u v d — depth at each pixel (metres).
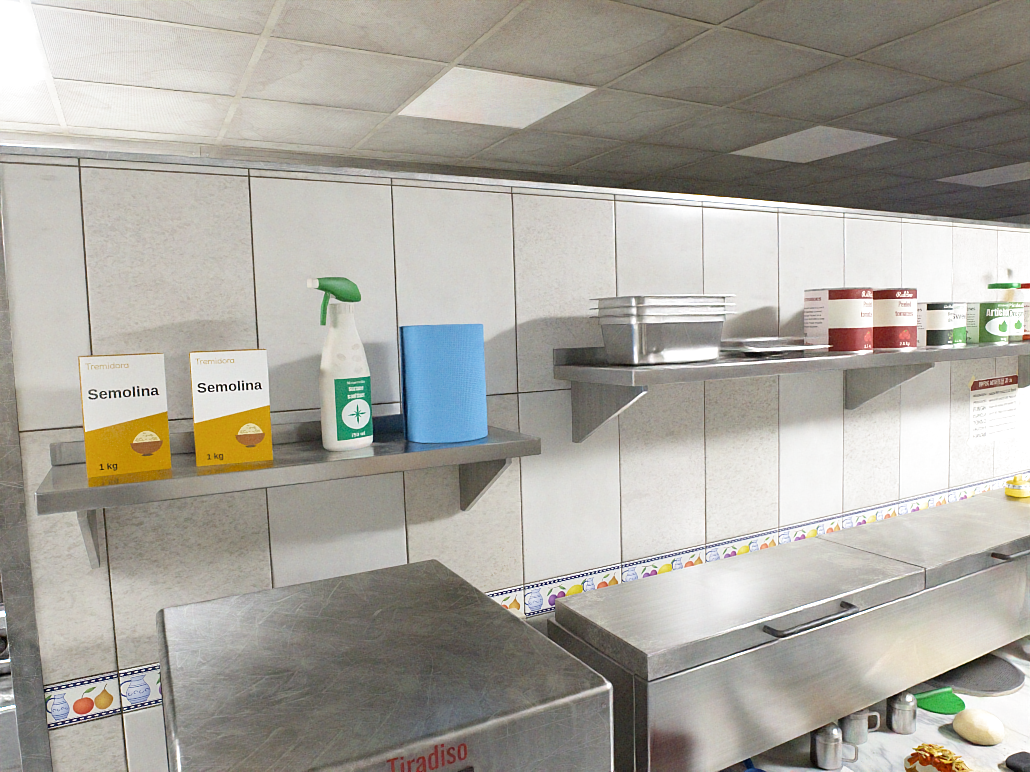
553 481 1.556
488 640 0.975
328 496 1.328
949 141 3.583
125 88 2.479
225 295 1.225
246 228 1.235
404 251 1.370
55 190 1.099
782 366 1.470
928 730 1.664
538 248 1.507
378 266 1.348
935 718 1.713
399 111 2.863
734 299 1.775
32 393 1.100
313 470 1.073
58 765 1.141
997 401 2.357
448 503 1.442
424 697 0.826
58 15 1.892
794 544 1.783
